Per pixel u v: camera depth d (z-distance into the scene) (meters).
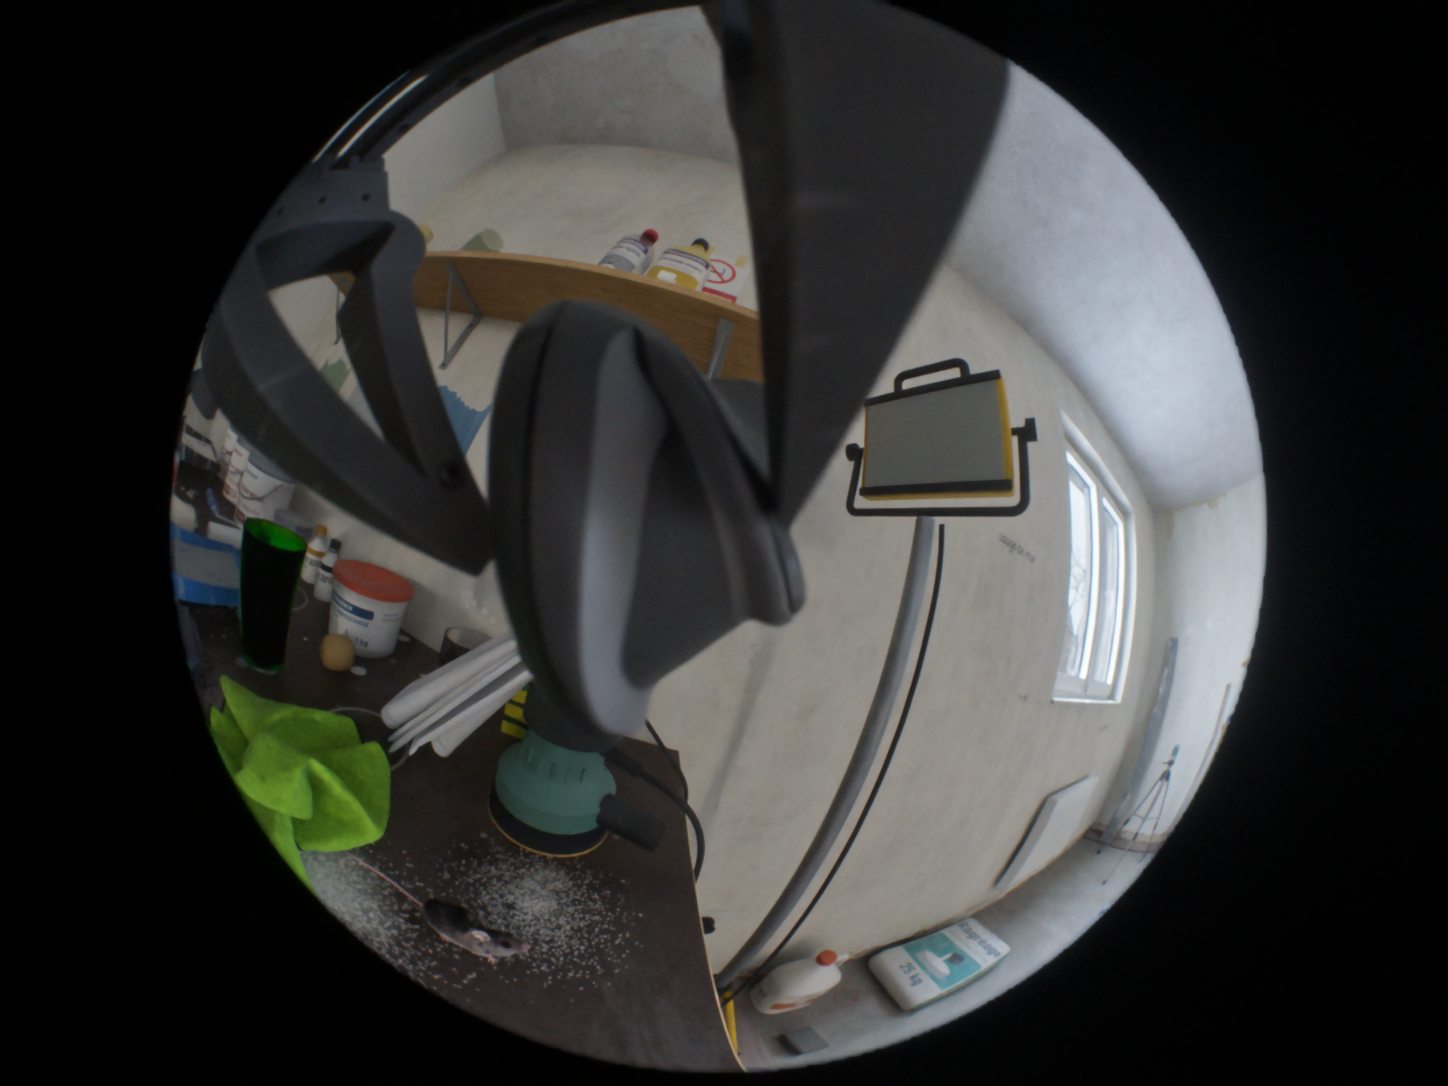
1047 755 0.582
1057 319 0.745
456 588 0.437
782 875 0.428
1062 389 0.887
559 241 0.583
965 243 0.725
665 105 0.536
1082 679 0.741
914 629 0.291
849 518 0.571
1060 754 0.595
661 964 0.088
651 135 0.669
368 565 0.330
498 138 0.569
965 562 0.607
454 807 0.160
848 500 0.420
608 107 0.533
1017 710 0.579
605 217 0.618
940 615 0.574
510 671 0.247
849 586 0.549
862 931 0.402
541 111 0.499
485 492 0.471
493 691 0.218
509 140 0.612
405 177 0.364
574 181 0.639
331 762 0.094
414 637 0.399
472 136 0.455
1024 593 0.634
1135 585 0.866
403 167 0.318
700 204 0.678
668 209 0.655
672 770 0.383
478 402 0.492
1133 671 0.790
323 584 0.284
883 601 0.556
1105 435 0.966
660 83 0.439
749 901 0.405
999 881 0.474
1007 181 0.404
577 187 0.634
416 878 0.070
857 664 0.527
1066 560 0.699
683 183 0.694
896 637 0.295
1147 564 0.962
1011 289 0.778
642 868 0.188
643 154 0.714
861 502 0.581
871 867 0.452
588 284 0.404
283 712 0.074
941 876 0.463
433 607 0.423
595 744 0.212
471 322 0.509
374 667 0.261
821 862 0.232
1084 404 0.940
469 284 0.421
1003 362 0.788
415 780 0.159
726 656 0.495
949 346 0.730
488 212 0.574
